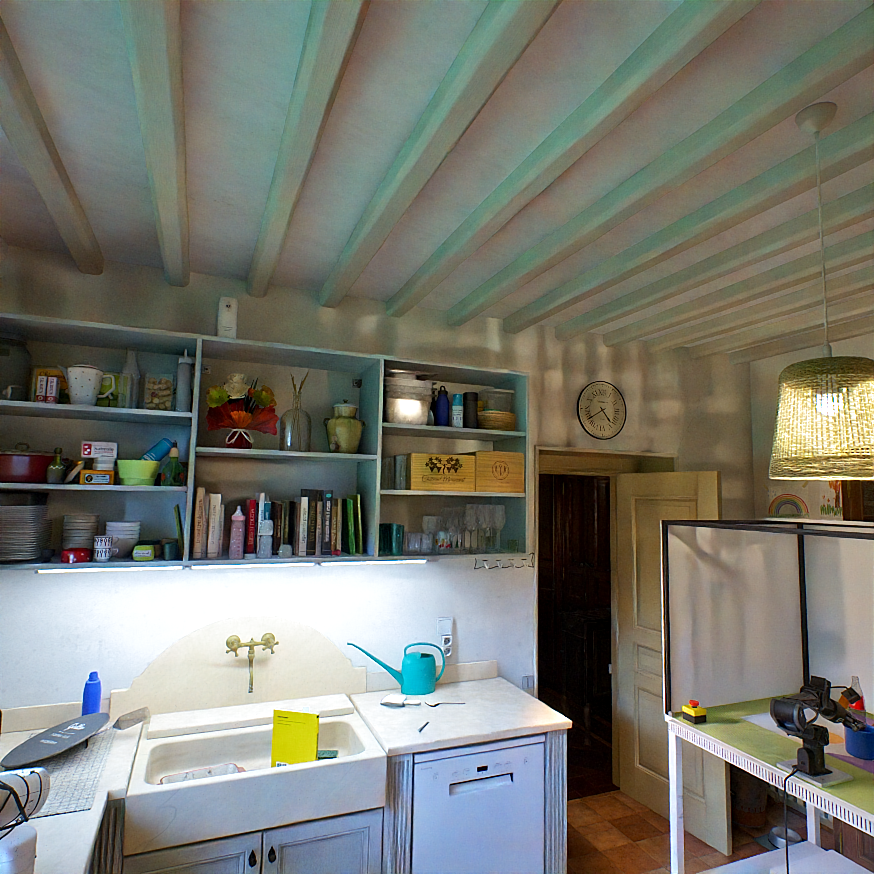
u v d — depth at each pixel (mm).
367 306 2992
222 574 2620
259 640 2628
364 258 2297
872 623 2638
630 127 1569
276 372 2788
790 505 3675
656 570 3552
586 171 1785
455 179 1845
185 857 1930
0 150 1737
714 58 1318
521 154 1703
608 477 5247
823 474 1304
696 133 1576
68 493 2421
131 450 2524
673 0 1167
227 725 2385
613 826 3299
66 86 1453
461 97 1360
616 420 3512
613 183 1850
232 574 2636
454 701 2705
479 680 3020
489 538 3144
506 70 1272
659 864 2963
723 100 1456
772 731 2391
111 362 2523
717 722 2478
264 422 2515
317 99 1376
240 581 2647
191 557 2357
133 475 2223
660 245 2159
